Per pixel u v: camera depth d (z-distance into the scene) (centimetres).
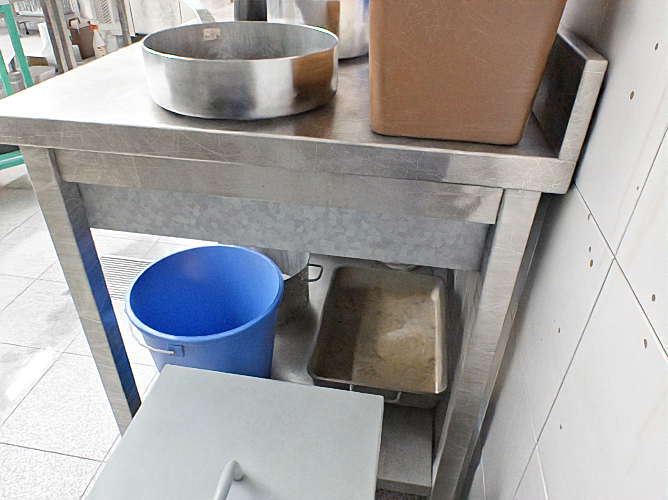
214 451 59.7
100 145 58.5
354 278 135.7
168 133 56.2
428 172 53.6
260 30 73.2
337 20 77.8
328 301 123.0
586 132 48.6
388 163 53.7
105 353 83.1
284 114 57.4
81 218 71.1
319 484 56.5
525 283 67.0
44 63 314.4
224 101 54.9
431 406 102.8
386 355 115.9
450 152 51.9
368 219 64.6
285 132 54.9
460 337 119.9
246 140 55.0
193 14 439.2
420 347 118.3
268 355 98.3
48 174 64.6
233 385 68.2
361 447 60.6
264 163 56.2
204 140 55.9
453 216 59.3
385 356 115.7
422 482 90.1
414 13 46.3
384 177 54.9
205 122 57.1
